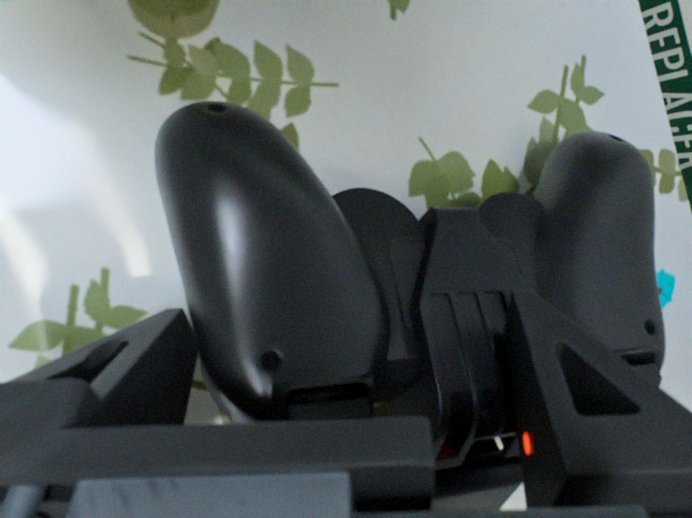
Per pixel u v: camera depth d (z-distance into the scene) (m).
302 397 0.126
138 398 0.108
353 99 0.182
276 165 0.129
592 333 0.151
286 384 0.118
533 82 0.206
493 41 0.198
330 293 0.129
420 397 0.135
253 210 0.125
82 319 0.160
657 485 0.098
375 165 0.187
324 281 0.129
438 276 0.140
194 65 0.164
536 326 0.119
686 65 0.341
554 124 0.211
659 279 0.237
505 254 0.150
